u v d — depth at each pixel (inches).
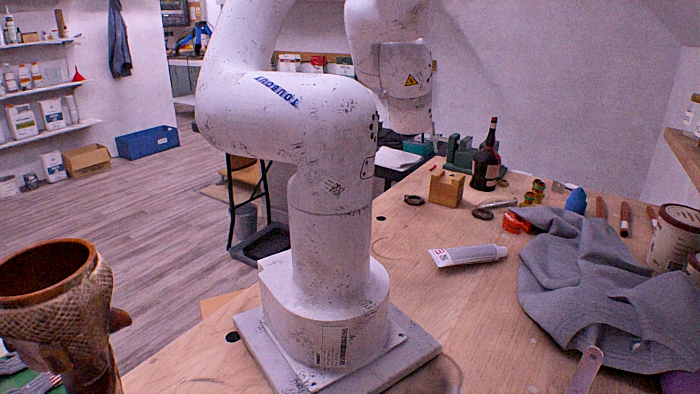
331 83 11.37
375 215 28.25
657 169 42.12
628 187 49.44
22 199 103.78
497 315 18.52
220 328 17.42
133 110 141.42
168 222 93.26
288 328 14.24
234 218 79.06
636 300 15.37
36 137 105.63
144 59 139.59
